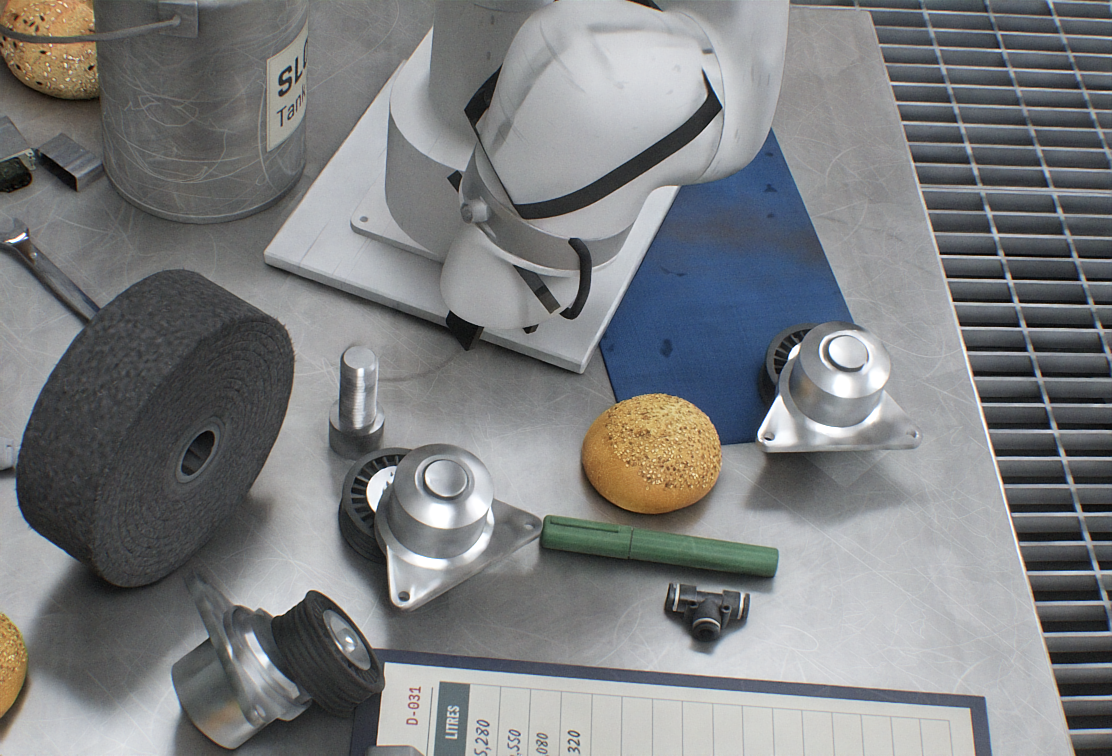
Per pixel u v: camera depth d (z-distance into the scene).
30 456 0.967
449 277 0.925
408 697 1.016
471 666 1.034
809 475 1.145
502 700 1.020
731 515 1.121
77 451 0.953
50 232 1.219
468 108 0.894
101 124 1.287
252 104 1.182
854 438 1.120
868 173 1.323
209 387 0.993
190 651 1.028
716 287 1.236
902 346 1.220
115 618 1.037
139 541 1.007
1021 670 1.067
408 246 1.215
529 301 0.924
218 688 0.957
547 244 0.883
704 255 1.254
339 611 1.019
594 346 1.183
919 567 1.108
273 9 1.144
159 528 1.019
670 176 0.877
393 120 1.183
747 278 1.244
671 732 1.016
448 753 0.996
